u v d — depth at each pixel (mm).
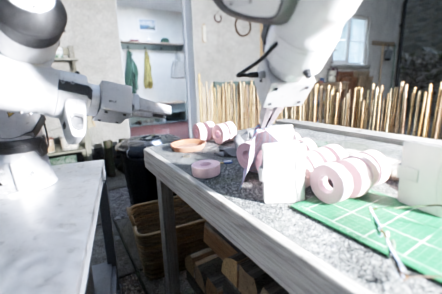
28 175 721
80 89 481
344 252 347
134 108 551
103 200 1015
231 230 481
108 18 2856
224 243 913
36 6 396
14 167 697
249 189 554
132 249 1522
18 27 393
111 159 2686
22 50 436
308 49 327
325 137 944
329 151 558
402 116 993
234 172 655
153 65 6049
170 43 5929
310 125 1078
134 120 6006
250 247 436
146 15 5798
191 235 1297
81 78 494
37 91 446
